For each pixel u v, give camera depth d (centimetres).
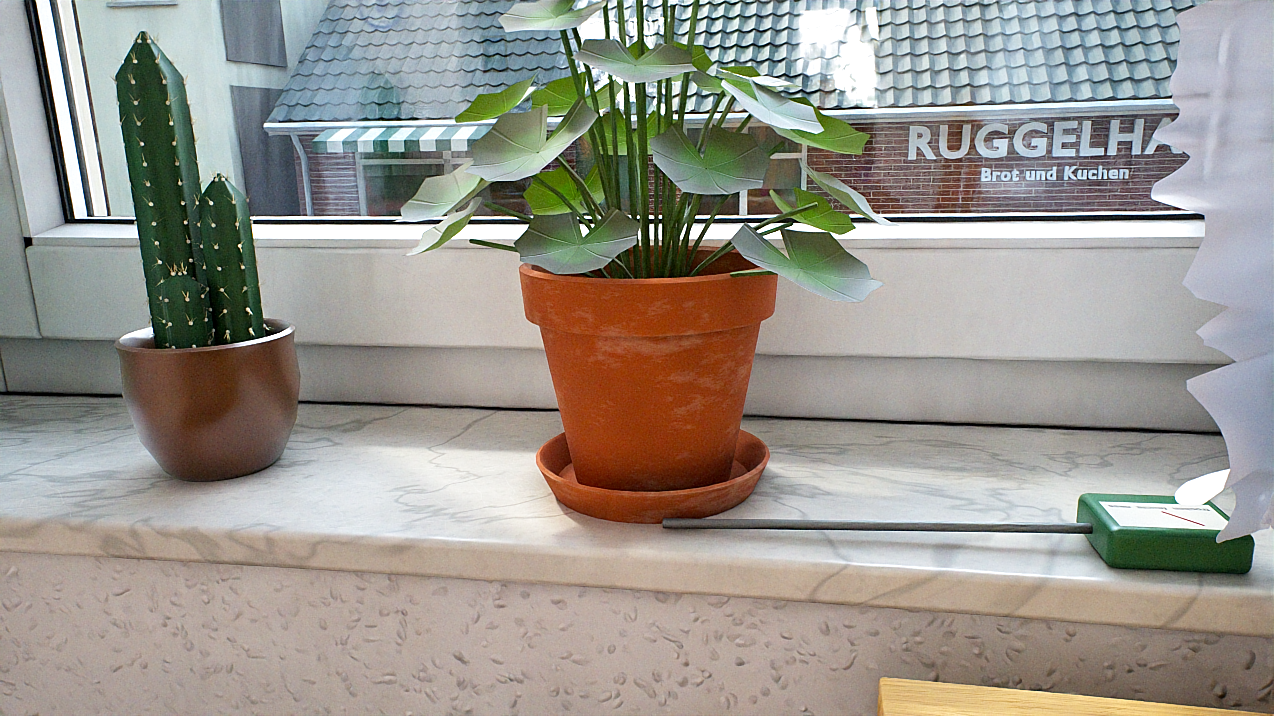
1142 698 40.2
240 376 50.0
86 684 50.5
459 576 43.9
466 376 64.2
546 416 62.3
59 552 47.7
